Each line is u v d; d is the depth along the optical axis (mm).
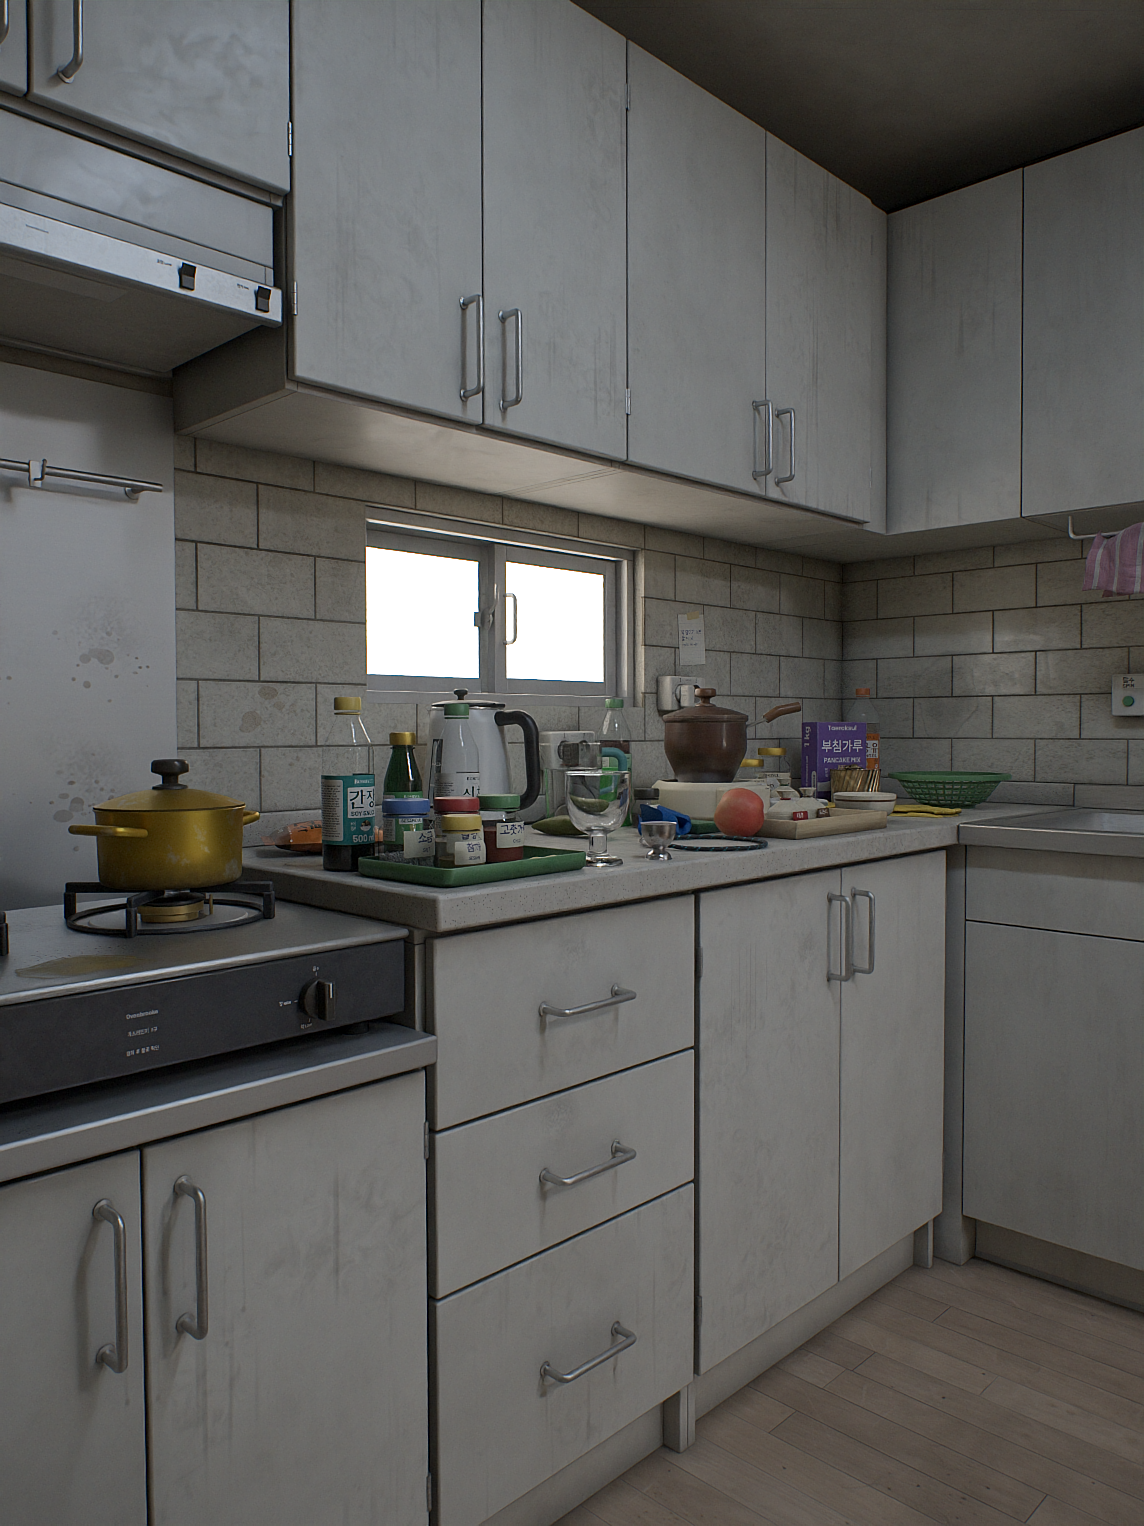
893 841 1890
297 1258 1094
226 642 1649
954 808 2258
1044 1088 1992
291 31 1352
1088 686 2455
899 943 1953
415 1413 1203
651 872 1437
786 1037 1704
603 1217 1414
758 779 2283
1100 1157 1926
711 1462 1550
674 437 1885
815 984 1760
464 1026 1242
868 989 1879
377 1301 1164
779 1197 1699
